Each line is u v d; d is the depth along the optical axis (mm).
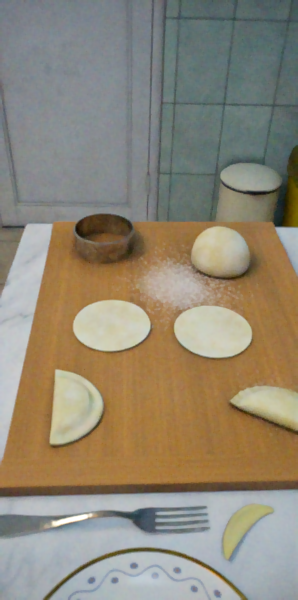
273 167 2168
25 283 740
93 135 2107
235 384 569
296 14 1803
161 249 790
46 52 1904
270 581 420
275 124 2051
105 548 438
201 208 2287
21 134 2099
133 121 2061
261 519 463
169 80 1937
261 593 412
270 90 1967
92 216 802
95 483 467
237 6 1785
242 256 724
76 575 404
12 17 1829
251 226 854
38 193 2269
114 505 470
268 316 666
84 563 428
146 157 2158
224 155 2130
